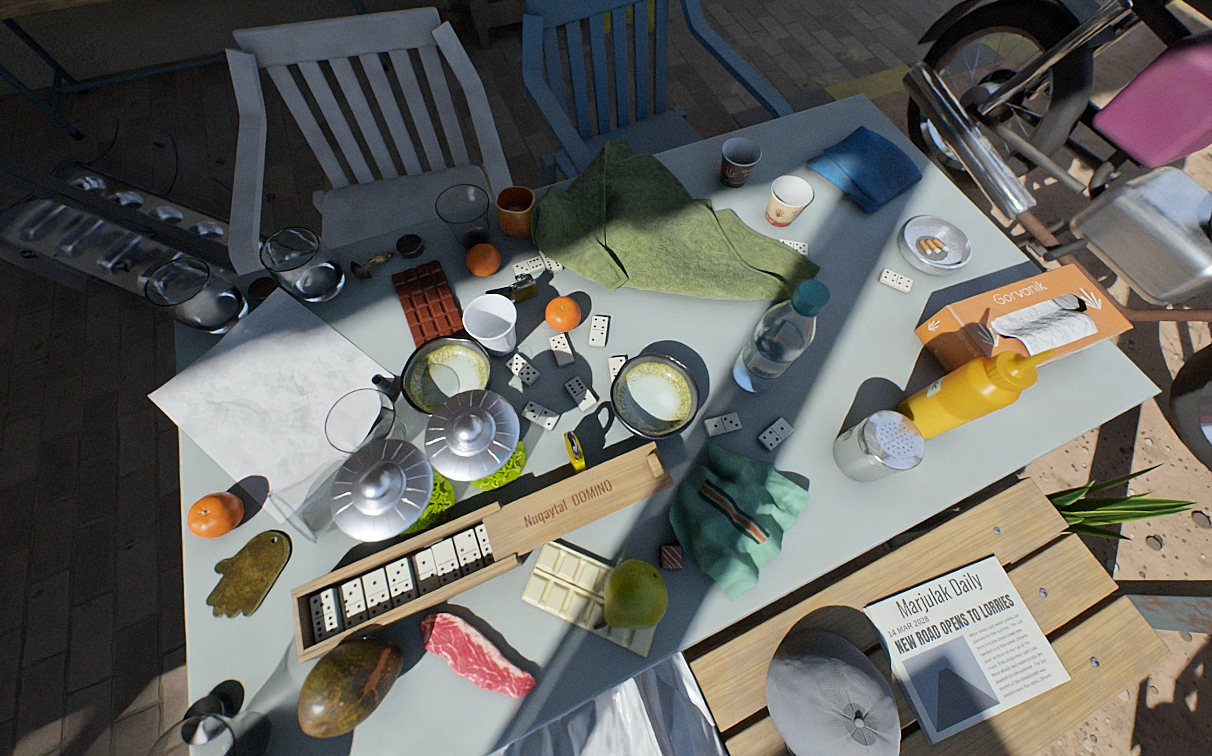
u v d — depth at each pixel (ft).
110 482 4.228
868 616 2.634
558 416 2.043
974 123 5.017
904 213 2.668
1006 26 4.819
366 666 1.460
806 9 7.970
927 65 5.204
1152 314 4.220
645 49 4.033
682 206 2.595
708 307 2.347
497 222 2.547
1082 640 2.623
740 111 6.750
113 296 5.079
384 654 1.537
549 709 1.605
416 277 2.346
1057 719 2.458
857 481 1.984
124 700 3.537
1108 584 2.756
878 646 2.612
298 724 1.566
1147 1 3.895
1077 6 4.289
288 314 2.250
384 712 1.587
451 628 1.673
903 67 7.317
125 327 4.919
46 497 4.155
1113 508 3.230
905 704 2.466
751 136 2.913
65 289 5.099
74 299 5.048
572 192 2.532
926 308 2.385
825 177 2.736
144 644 3.697
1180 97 3.712
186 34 6.664
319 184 5.883
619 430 2.050
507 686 1.603
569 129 3.370
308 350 2.169
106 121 6.260
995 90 4.861
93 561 3.943
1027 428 2.113
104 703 3.525
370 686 1.446
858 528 1.900
